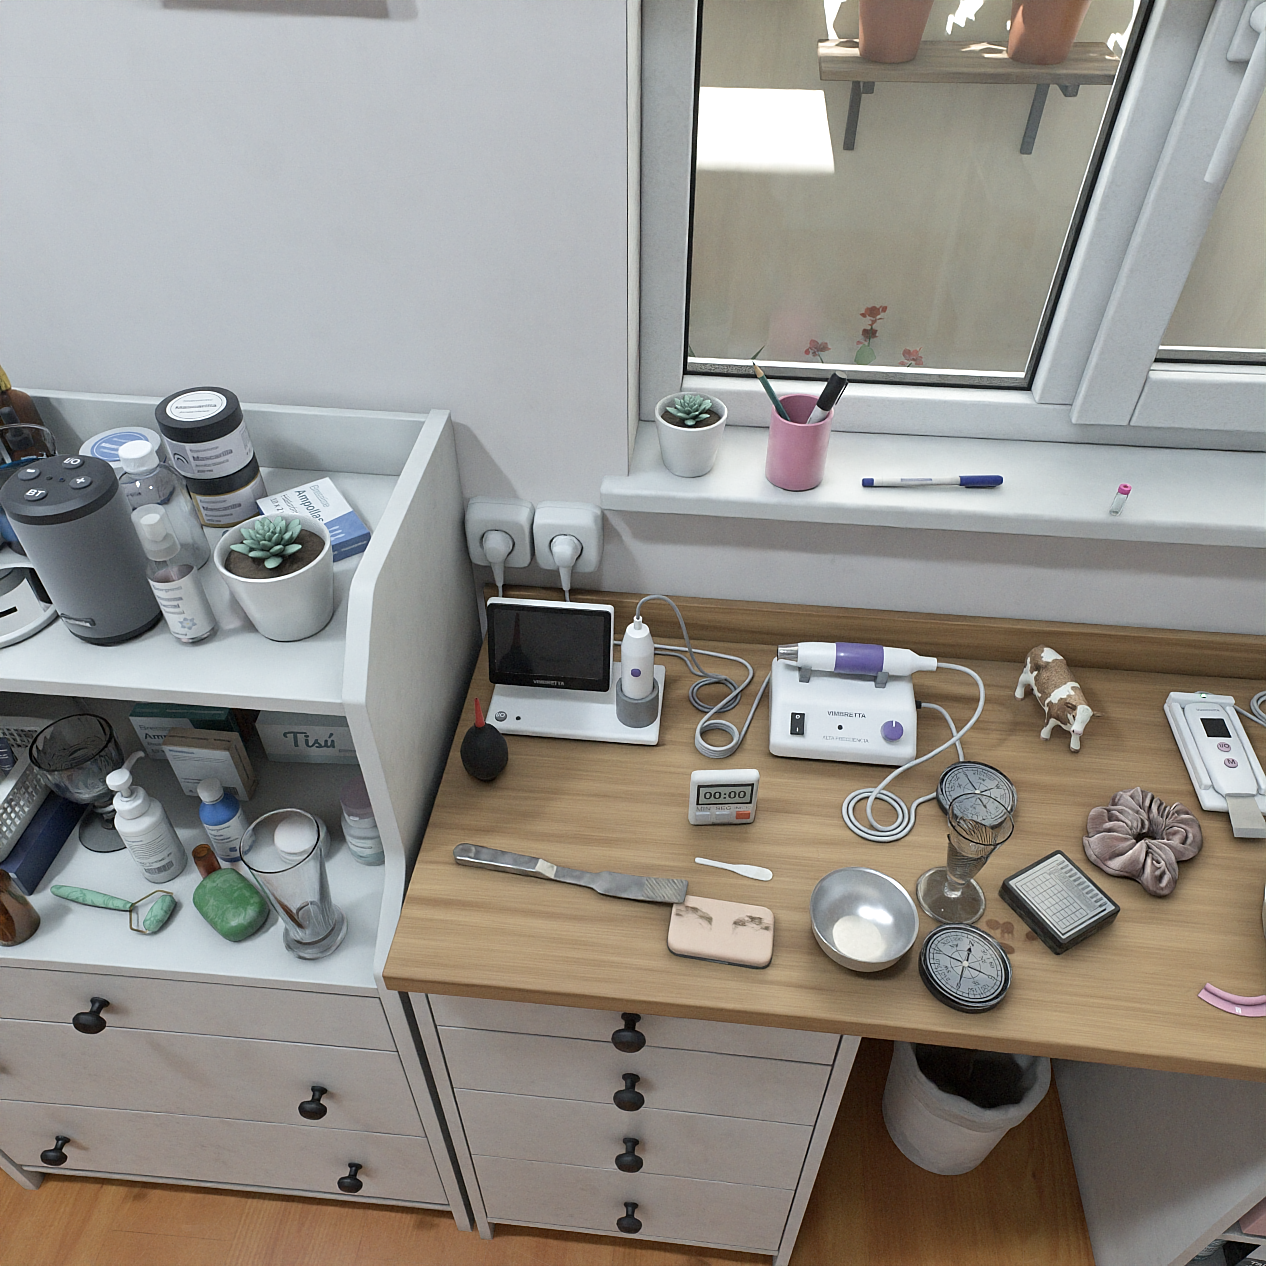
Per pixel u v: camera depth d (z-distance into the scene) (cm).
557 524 115.5
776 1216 136.2
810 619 123.8
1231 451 118.1
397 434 110.5
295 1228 156.5
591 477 115.1
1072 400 115.5
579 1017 103.6
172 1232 156.4
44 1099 135.9
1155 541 110.1
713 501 112.1
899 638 124.4
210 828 112.4
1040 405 116.4
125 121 93.7
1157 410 113.0
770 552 119.8
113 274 104.1
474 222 96.5
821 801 109.8
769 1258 153.6
